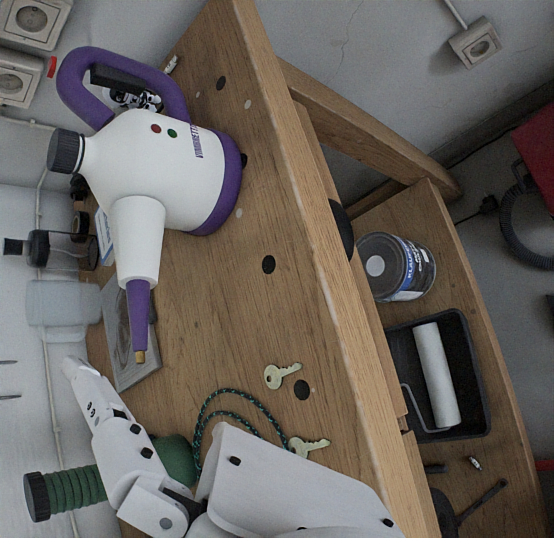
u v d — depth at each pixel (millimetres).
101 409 140
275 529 102
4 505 525
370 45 633
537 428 911
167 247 504
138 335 310
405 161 818
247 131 397
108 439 123
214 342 428
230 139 406
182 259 477
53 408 637
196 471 442
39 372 651
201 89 463
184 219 393
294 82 553
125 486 109
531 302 939
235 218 407
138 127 330
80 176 707
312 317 332
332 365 316
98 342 676
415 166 849
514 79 785
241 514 102
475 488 796
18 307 663
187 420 465
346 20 571
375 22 584
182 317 474
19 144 633
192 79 480
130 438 125
